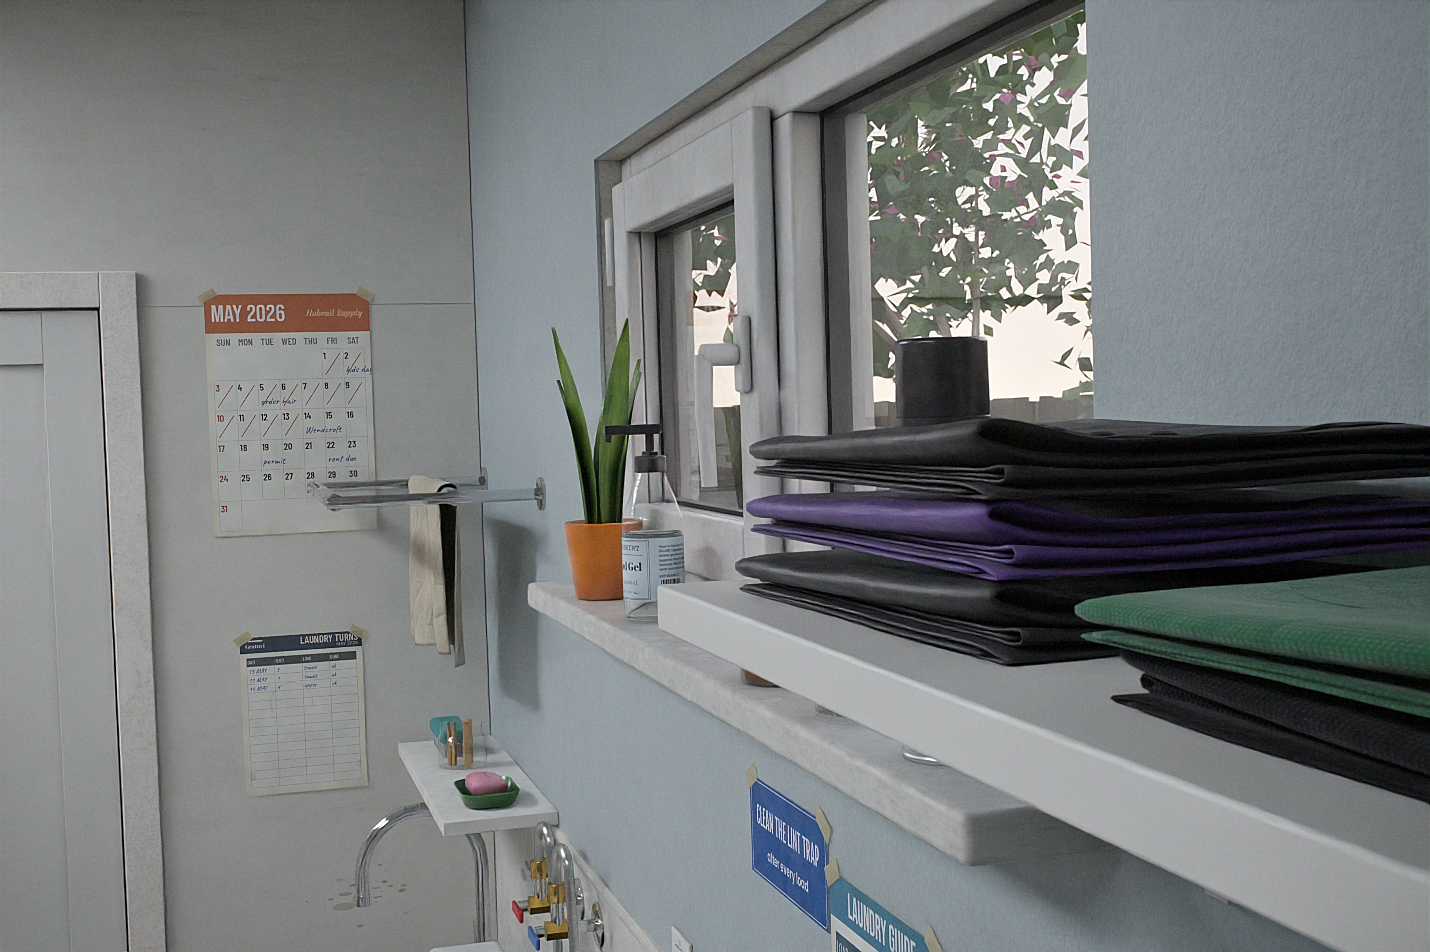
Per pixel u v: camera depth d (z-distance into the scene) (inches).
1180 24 31.79
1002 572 20.72
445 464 117.74
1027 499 28.64
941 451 21.67
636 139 74.48
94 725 111.34
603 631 64.99
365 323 115.73
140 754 111.81
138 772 111.81
